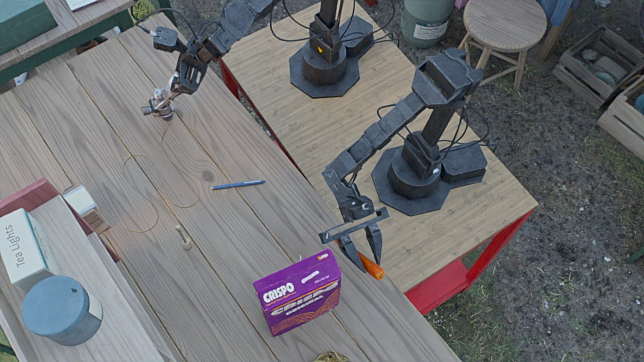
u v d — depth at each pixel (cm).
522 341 205.5
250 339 120.4
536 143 245.4
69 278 81.9
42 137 146.1
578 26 277.2
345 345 120.0
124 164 140.1
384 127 112.5
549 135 247.4
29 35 149.1
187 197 136.0
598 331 207.6
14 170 139.0
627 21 279.0
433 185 140.6
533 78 262.0
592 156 242.6
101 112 147.5
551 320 209.2
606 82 256.1
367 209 105.9
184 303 123.9
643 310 211.5
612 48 270.9
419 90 109.9
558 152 243.3
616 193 234.3
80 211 125.8
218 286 125.8
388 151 151.0
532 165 240.2
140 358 85.1
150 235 131.3
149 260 128.5
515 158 241.7
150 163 140.3
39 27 149.4
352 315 123.1
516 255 221.0
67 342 83.5
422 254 138.3
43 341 86.2
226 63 165.5
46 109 147.6
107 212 134.0
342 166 114.0
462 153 145.7
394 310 123.7
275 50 168.0
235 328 121.5
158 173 139.0
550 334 206.8
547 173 238.4
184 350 119.2
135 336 86.7
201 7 280.6
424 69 112.0
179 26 274.6
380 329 121.7
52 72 153.2
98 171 139.1
